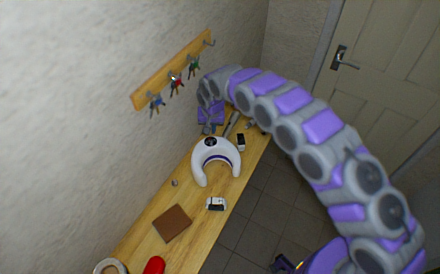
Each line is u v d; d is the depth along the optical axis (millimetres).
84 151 501
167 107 730
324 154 395
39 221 452
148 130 688
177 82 657
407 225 361
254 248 1596
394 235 360
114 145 582
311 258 620
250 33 1115
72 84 413
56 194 471
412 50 988
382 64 1116
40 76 353
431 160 1313
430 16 852
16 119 342
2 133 329
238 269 1517
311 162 416
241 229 1673
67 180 486
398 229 364
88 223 601
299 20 1168
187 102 832
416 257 374
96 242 663
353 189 375
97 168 558
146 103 605
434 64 975
